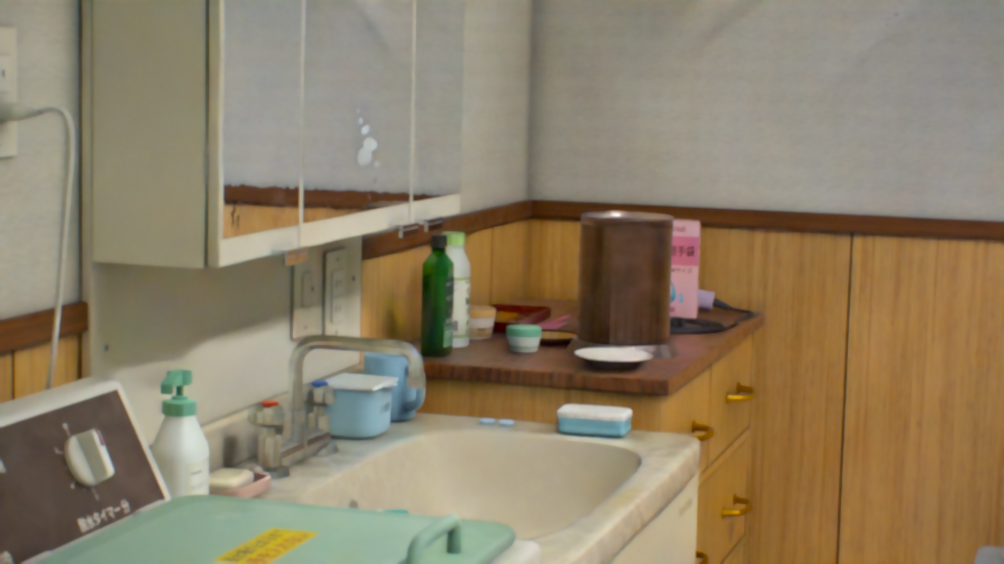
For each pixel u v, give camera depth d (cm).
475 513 270.1
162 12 203.2
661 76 359.8
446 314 292.8
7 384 196.7
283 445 241.9
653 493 238.7
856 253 352.9
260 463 238.6
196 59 202.6
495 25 343.9
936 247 348.8
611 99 362.9
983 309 347.5
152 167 205.3
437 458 268.9
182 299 229.7
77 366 209.9
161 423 215.3
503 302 358.1
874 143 350.0
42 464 178.0
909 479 354.4
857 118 350.4
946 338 349.9
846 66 350.0
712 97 357.5
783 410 359.7
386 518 184.3
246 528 179.2
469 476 270.9
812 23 351.0
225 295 240.9
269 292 253.5
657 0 358.6
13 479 173.1
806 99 352.7
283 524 181.0
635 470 259.5
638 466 257.9
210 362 237.9
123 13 204.5
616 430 268.2
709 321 336.6
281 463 239.3
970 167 345.7
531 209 368.2
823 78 351.4
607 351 294.0
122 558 167.8
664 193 361.9
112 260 207.8
